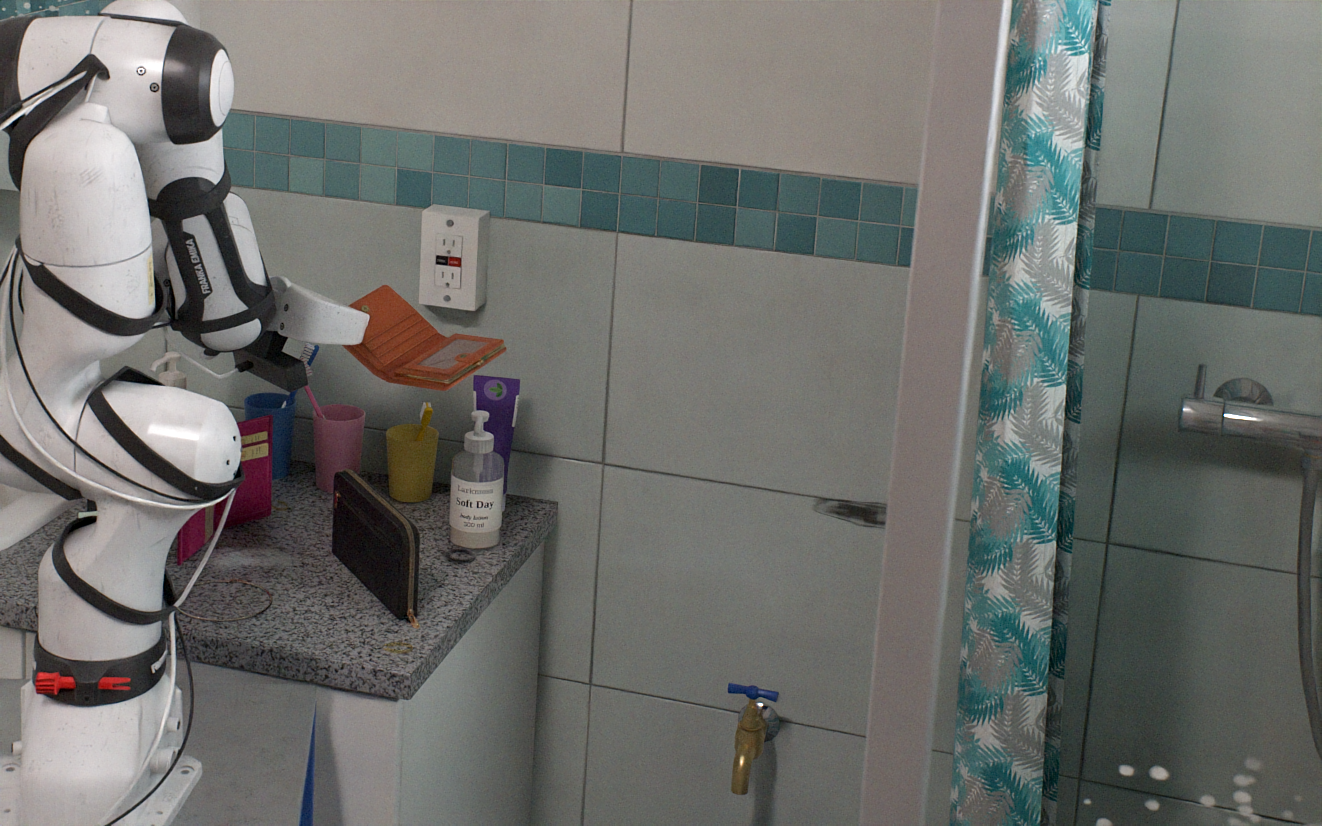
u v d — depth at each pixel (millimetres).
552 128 2573
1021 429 2049
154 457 1857
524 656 2685
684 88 2511
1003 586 2089
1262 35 2305
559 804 2797
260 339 2391
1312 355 2370
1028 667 2114
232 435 1895
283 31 2650
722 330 2569
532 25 2549
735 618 2656
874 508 2566
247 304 2156
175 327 2171
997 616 2099
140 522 1886
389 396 2728
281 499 2655
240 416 2802
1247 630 2466
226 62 1862
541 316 2638
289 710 2150
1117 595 2502
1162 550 2473
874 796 1365
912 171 2453
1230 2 2306
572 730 2765
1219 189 2356
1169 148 2361
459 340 2431
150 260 1852
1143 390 2434
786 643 2643
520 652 2664
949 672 2587
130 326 1832
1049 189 1992
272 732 2104
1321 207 2330
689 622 2676
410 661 2233
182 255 2084
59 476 1888
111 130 1811
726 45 2483
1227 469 2428
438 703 2361
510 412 2615
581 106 2555
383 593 2359
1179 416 2347
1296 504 2415
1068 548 2485
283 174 2698
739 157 2511
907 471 1306
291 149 2686
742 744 2606
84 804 1881
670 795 2744
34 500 2576
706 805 2731
